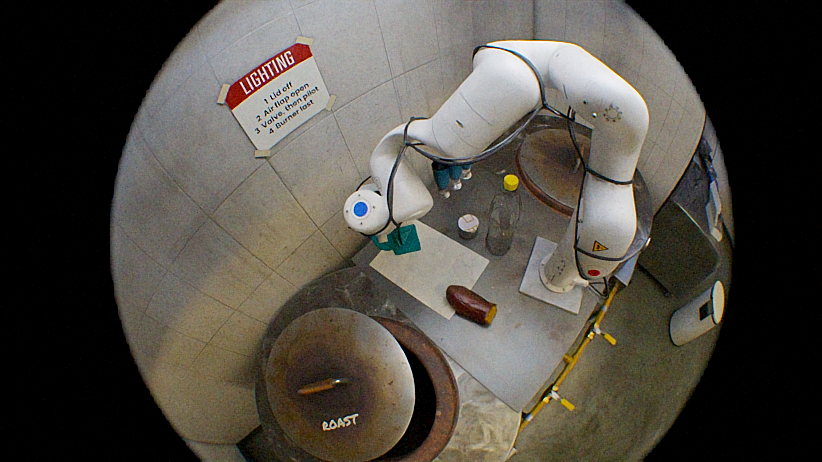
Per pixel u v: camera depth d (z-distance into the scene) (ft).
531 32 2.861
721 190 3.706
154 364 1.249
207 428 2.370
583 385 3.828
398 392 1.800
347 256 3.117
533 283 2.192
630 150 0.800
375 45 1.662
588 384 3.808
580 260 1.285
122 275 0.795
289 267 2.467
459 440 1.633
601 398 3.556
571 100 0.770
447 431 1.611
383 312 2.325
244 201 1.685
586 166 1.211
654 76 1.787
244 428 3.391
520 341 1.995
